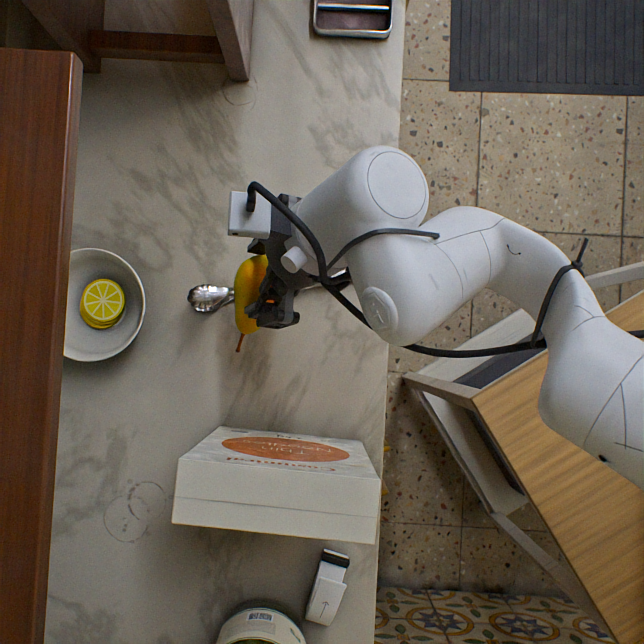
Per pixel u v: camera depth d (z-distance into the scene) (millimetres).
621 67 1766
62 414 847
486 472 1584
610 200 1756
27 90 497
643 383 402
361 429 844
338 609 835
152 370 848
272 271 655
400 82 860
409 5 1779
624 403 403
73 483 844
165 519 841
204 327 850
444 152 1764
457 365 1594
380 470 842
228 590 837
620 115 1764
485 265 520
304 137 858
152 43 813
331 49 862
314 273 594
